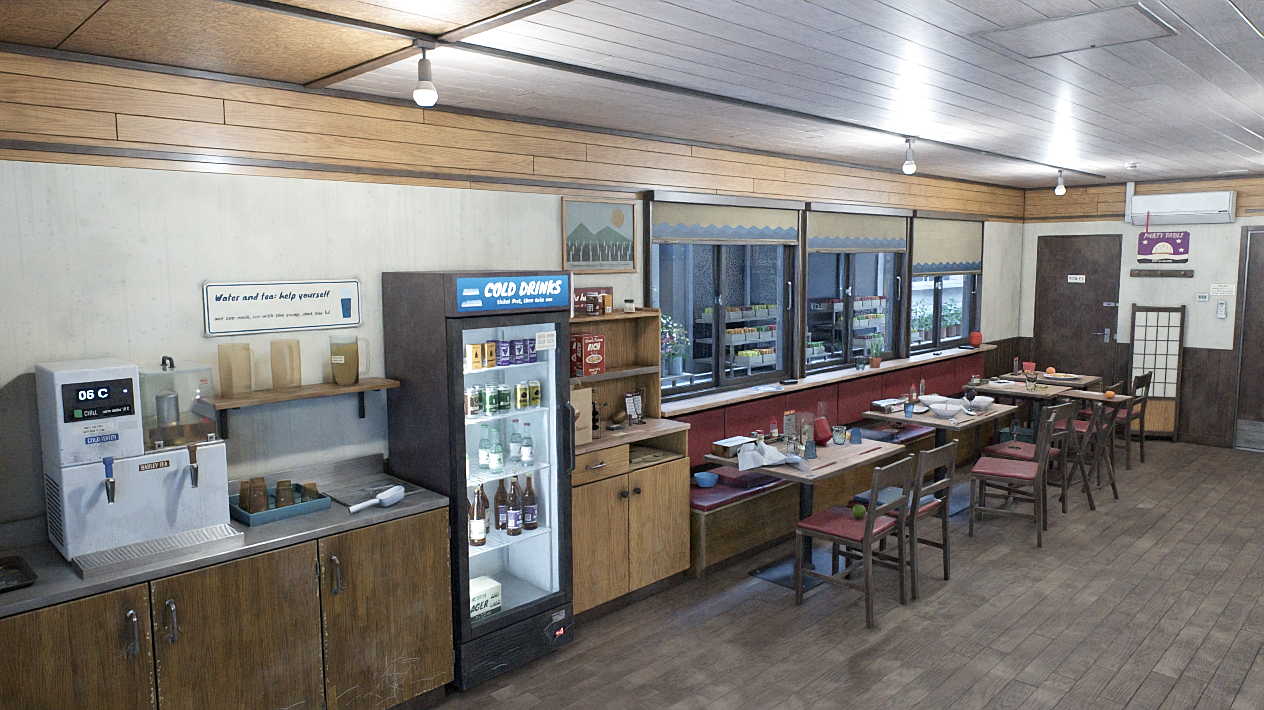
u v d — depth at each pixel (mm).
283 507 2983
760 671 3570
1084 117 4163
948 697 3352
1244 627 3961
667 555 4394
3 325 2654
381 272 3572
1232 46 2746
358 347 3521
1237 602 4244
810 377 5965
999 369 8542
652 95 3523
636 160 4614
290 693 2845
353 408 3525
